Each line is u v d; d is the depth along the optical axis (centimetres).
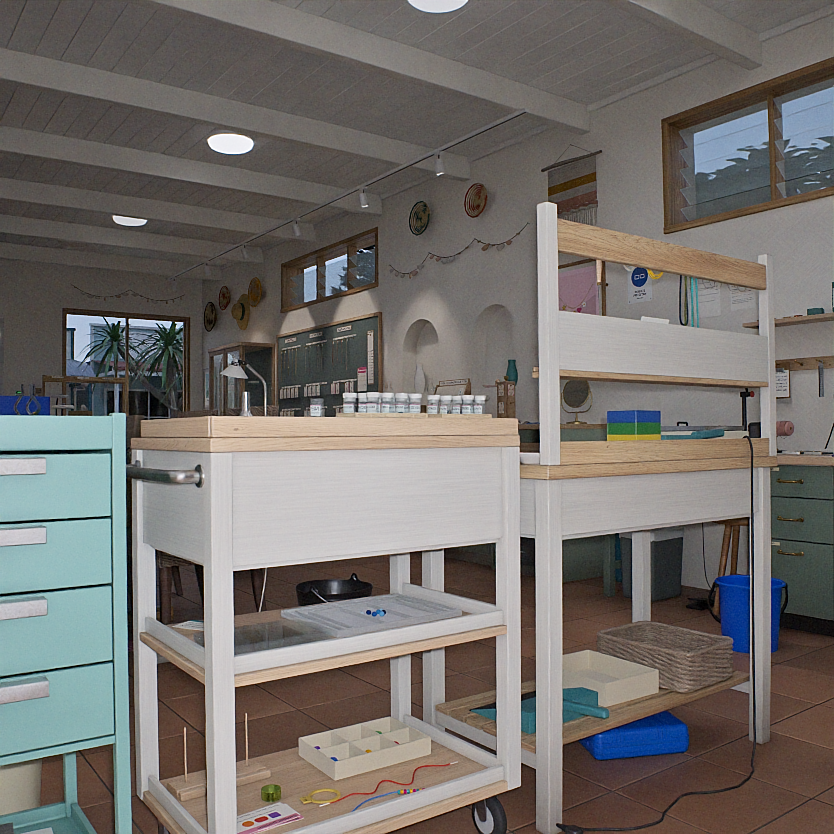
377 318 707.1
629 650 223.0
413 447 154.1
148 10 387.1
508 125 544.3
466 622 162.7
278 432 137.9
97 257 910.3
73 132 544.8
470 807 185.7
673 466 194.8
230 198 708.9
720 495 210.4
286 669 138.0
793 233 401.1
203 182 610.4
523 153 561.4
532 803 187.0
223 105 493.4
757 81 416.1
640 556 254.1
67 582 120.3
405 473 154.8
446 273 631.9
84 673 121.4
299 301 871.1
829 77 396.3
